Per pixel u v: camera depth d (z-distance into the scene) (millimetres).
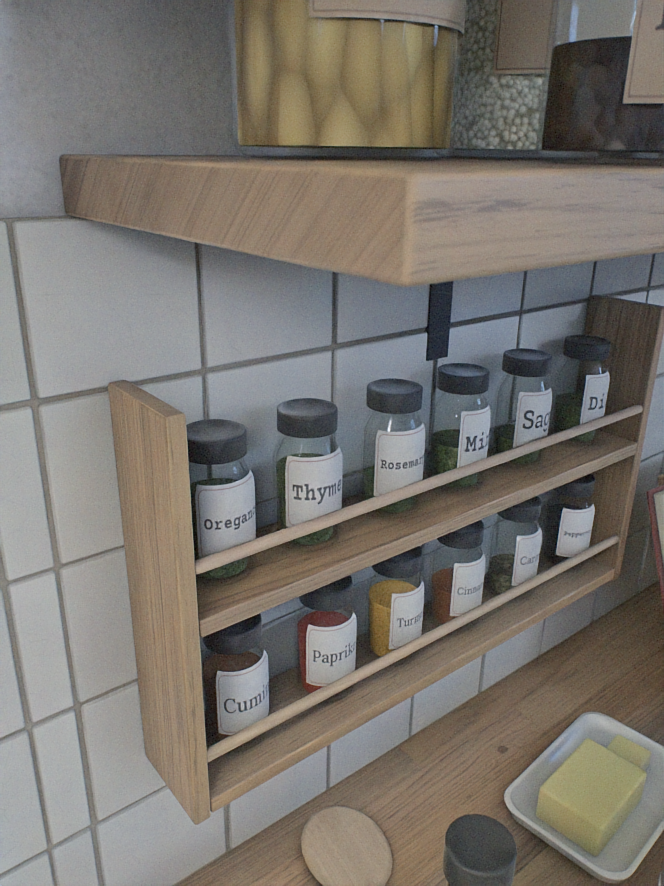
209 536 430
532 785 668
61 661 453
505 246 215
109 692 485
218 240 266
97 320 402
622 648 866
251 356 473
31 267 373
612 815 601
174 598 405
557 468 621
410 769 693
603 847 606
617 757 658
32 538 417
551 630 843
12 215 370
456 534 596
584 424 618
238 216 252
